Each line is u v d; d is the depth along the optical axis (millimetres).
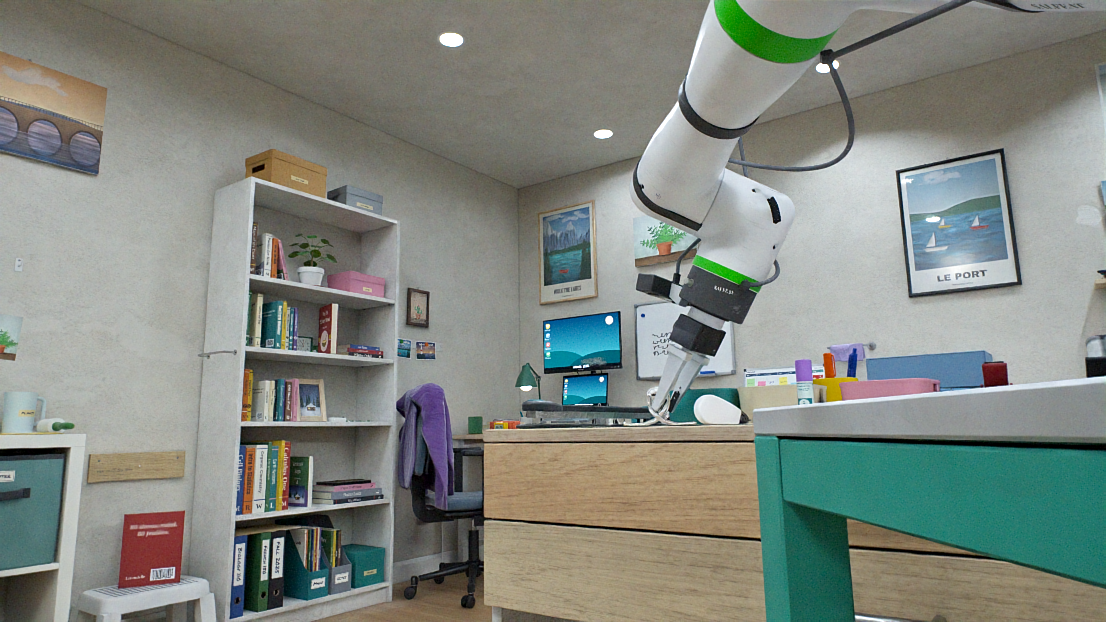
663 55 3131
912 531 257
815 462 342
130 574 2449
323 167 3193
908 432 255
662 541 739
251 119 3220
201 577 2693
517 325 4649
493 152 4189
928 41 3054
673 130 859
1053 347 2949
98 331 2604
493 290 4489
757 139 3846
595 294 4321
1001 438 207
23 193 2460
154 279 2789
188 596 2460
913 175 3345
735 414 986
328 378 3376
